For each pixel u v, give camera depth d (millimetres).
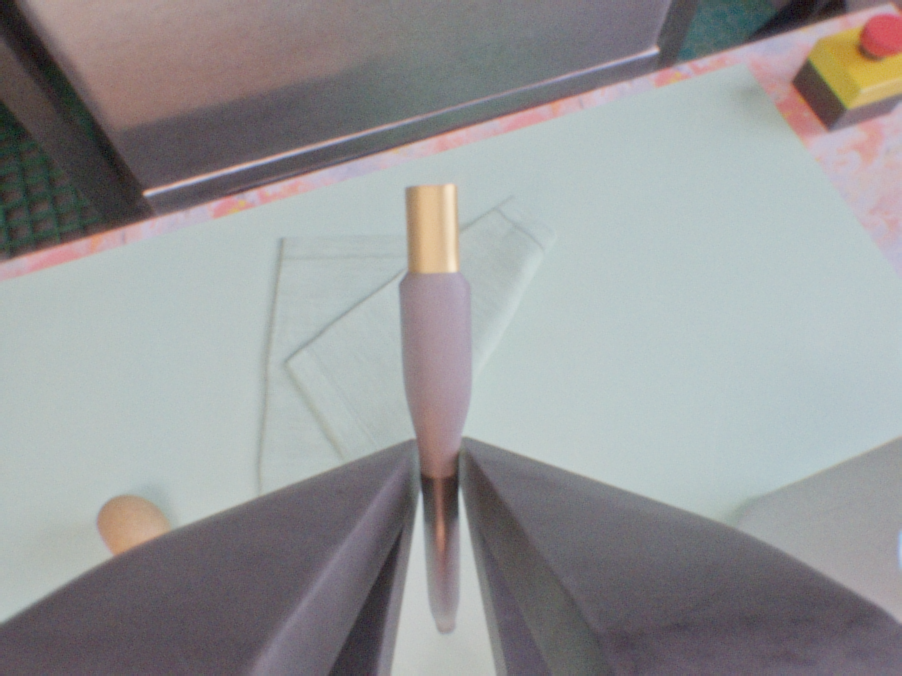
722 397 518
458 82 753
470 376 98
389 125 779
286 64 652
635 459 498
